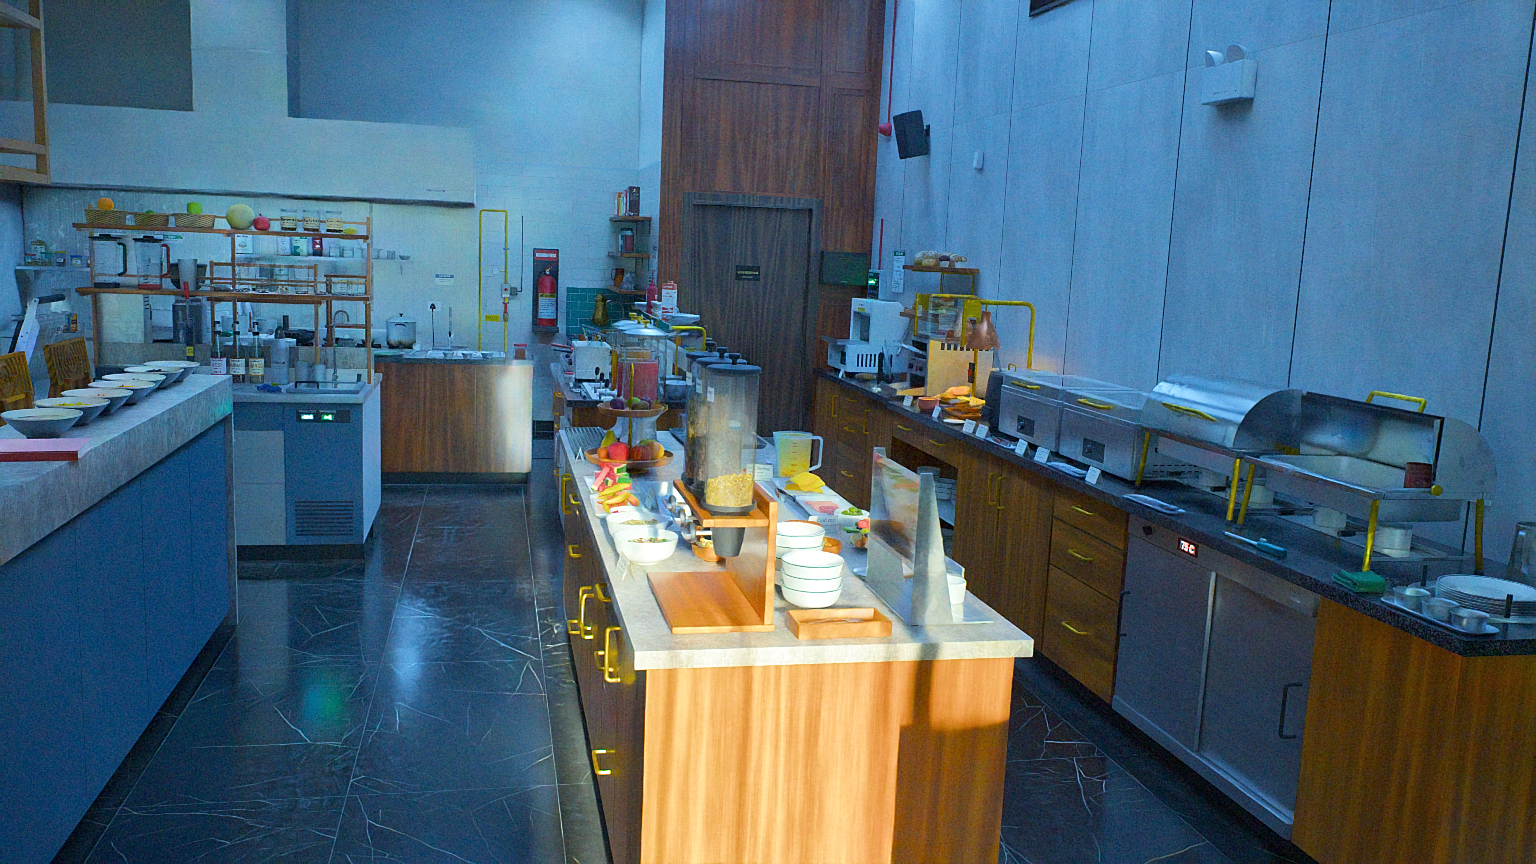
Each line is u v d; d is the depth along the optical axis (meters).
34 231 9.944
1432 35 3.925
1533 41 3.543
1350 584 3.238
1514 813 2.962
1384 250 4.128
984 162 7.498
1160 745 4.312
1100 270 6.055
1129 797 3.974
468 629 5.394
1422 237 3.959
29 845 3.012
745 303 9.650
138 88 9.952
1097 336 6.079
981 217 7.537
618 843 3.093
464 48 10.428
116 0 9.817
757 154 9.404
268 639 5.152
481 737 4.234
